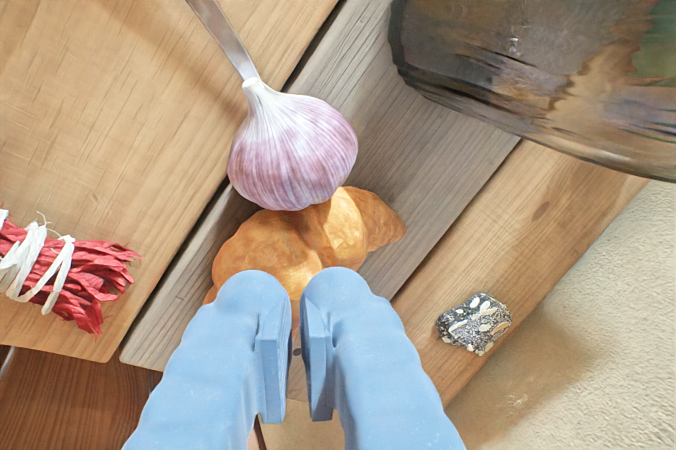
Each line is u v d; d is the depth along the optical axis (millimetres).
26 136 176
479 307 329
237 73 194
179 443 108
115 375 545
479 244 311
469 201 287
